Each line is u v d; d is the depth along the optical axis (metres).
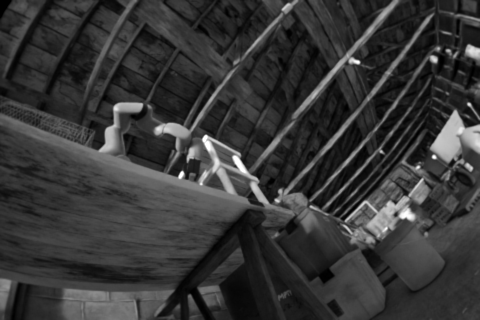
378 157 5.429
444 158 1.430
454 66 2.379
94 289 0.525
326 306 0.506
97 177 0.307
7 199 0.177
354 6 2.673
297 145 4.264
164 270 0.683
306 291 0.545
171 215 0.501
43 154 0.205
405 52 2.615
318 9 1.603
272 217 0.798
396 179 7.019
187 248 0.653
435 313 0.361
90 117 1.297
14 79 0.680
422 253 0.678
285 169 4.061
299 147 4.344
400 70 4.095
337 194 5.347
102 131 1.645
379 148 4.778
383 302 0.869
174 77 2.029
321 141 4.968
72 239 0.349
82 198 0.312
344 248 1.232
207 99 2.464
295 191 4.869
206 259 0.739
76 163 0.261
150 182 0.393
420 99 4.999
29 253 0.269
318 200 5.795
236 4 2.090
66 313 0.546
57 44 0.906
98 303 0.763
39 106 0.958
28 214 0.230
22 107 0.240
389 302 0.826
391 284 1.153
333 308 0.525
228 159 1.287
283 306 0.956
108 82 1.430
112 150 0.582
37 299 0.447
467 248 0.505
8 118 0.136
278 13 1.502
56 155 0.225
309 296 0.536
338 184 6.656
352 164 7.066
